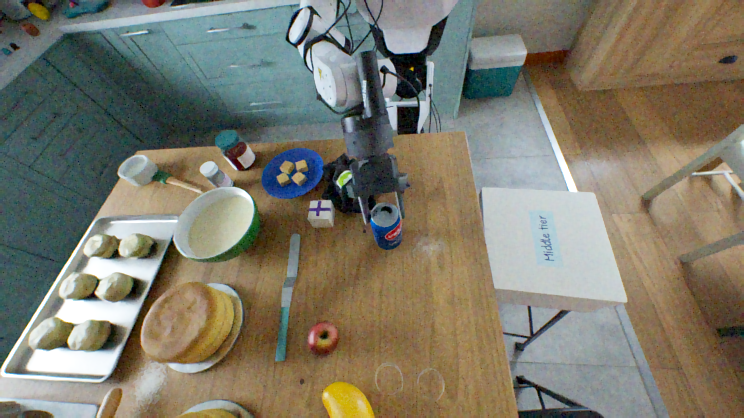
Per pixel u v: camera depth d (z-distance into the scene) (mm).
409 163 758
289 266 643
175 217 749
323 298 599
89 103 1768
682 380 1147
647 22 1626
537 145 1854
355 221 686
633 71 1886
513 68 1928
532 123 1957
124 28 1608
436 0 697
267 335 574
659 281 1345
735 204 1488
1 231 1369
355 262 631
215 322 526
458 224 647
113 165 1911
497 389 480
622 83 1991
